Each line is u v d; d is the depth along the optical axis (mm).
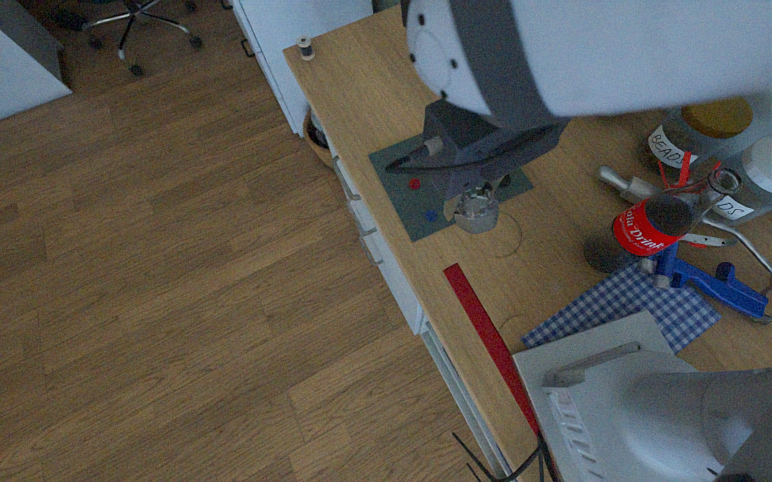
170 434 1221
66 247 1517
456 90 157
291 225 1525
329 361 1300
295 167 1644
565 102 116
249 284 1426
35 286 1451
